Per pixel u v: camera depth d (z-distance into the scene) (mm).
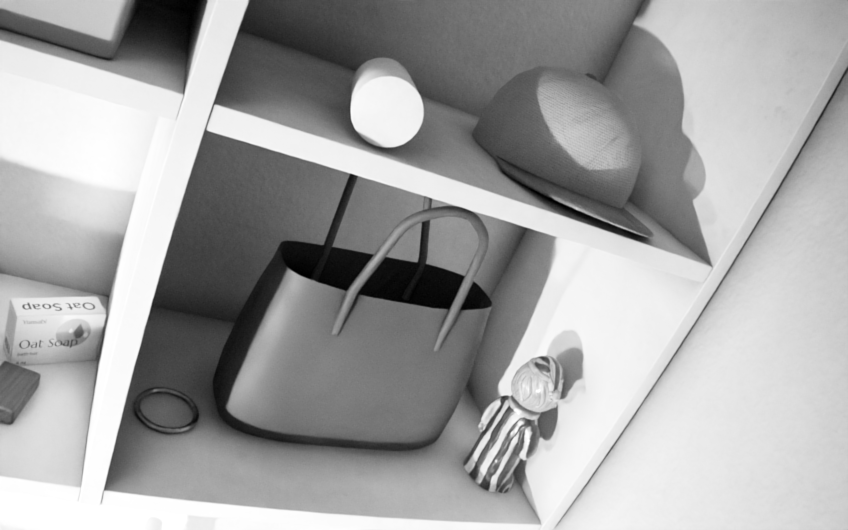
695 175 690
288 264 713
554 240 881
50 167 706
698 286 655
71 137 698
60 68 385
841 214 567
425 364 718
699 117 702
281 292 640
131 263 506
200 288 836
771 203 638
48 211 728
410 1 742
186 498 588
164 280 816
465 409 926
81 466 564
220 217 799
